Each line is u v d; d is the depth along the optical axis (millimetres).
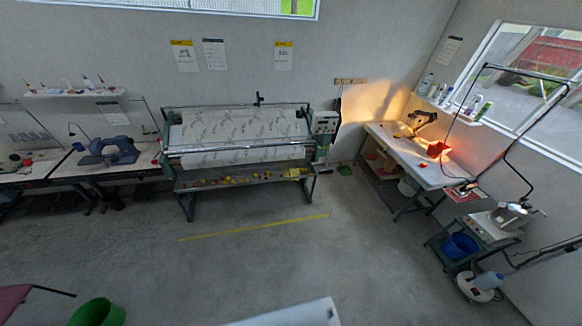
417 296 2066
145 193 2691
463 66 2267
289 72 2346
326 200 2973
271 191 3034
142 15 1712
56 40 1696
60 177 1990
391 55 2494
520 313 2013
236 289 2000
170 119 2201
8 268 2002
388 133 2853
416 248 2479
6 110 1960
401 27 2285
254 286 2032
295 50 2193
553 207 1717
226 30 1923
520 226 1947
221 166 2259
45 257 2104
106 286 1943
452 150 2502
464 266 2346
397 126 3040
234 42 2007
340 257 2325
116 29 1736
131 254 2188
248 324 874
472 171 2307
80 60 1825
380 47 2390
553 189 1704
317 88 2574
